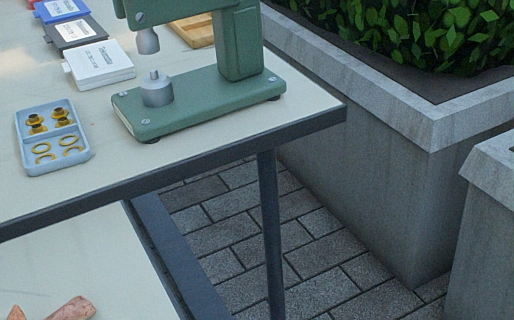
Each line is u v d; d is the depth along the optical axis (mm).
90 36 725
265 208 727
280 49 1399
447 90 1053
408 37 1052
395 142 1108
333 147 1348
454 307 1110
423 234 1153
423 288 1253
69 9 815
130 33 766
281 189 1576
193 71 612
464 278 1050
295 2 1418
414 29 1041
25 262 413
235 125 552
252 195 1562
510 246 911
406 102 1033
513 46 1072
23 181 497
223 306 1096
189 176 519
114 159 517
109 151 528
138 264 404
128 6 477
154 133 527
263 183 702
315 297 1251
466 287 1054
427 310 1202
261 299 1258
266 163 682
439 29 996
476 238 981
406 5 1045
